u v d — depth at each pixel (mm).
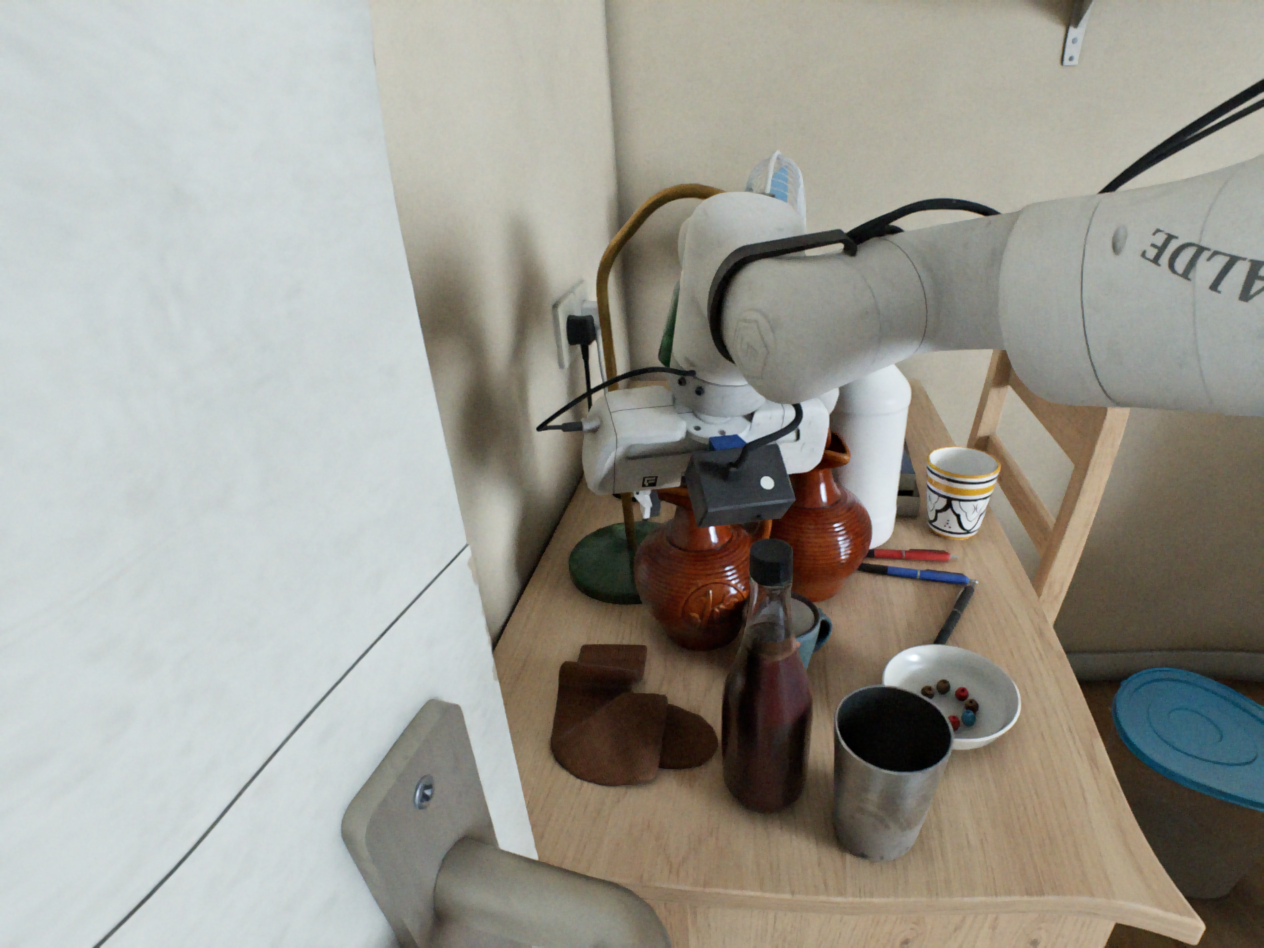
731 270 381
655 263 1272
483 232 643
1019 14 984
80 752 80
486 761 193
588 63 998
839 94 1096
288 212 109
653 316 1318
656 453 527
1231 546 1337
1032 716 553
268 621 114
